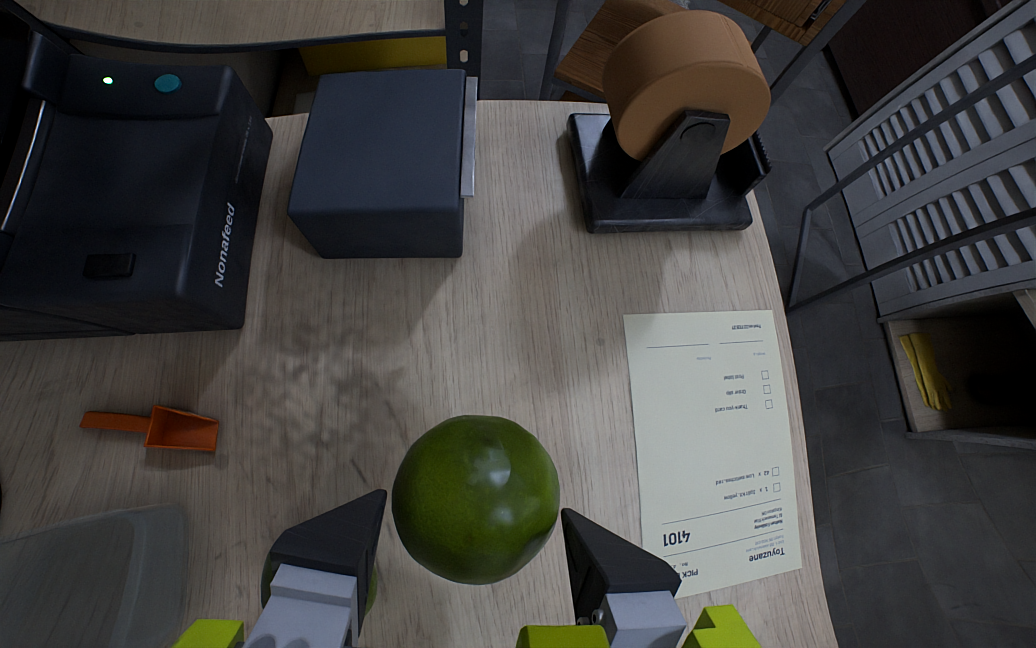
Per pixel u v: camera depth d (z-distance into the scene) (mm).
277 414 277
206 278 233
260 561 249
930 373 1299
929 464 1266
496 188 339
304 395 283
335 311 301
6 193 209
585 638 93
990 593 1174
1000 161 1041
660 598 115
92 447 255
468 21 375
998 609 1164
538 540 153
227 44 358
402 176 251
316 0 383
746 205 337
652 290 330
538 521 151
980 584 1177
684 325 325
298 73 825
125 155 227
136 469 254
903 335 1339
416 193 249
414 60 839
